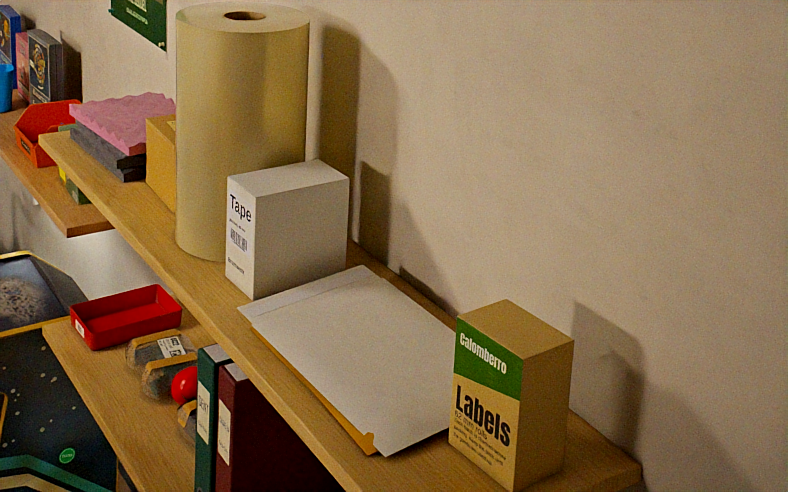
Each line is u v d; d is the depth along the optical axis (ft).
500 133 3.861
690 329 3.202
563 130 3.575
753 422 3.049
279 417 4.434
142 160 5.367
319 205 4.332
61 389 6.612
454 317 4.229
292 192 4.241
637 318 3.380
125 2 7.053
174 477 5.019
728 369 3.100
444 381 3.671
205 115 4.421
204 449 4.552
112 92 7.485
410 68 4.313
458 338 3.362
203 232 4.558
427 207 4.311
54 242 9.102
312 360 3.780
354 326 3.963
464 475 3.320
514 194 3.830
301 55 4.502
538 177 3.708
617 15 3.313
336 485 4.687
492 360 3.246
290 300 4.162
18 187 9.947
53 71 7.849
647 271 3.321
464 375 3.361
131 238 4.794
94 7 7.620
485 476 3.322
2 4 9.758
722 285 3.082
